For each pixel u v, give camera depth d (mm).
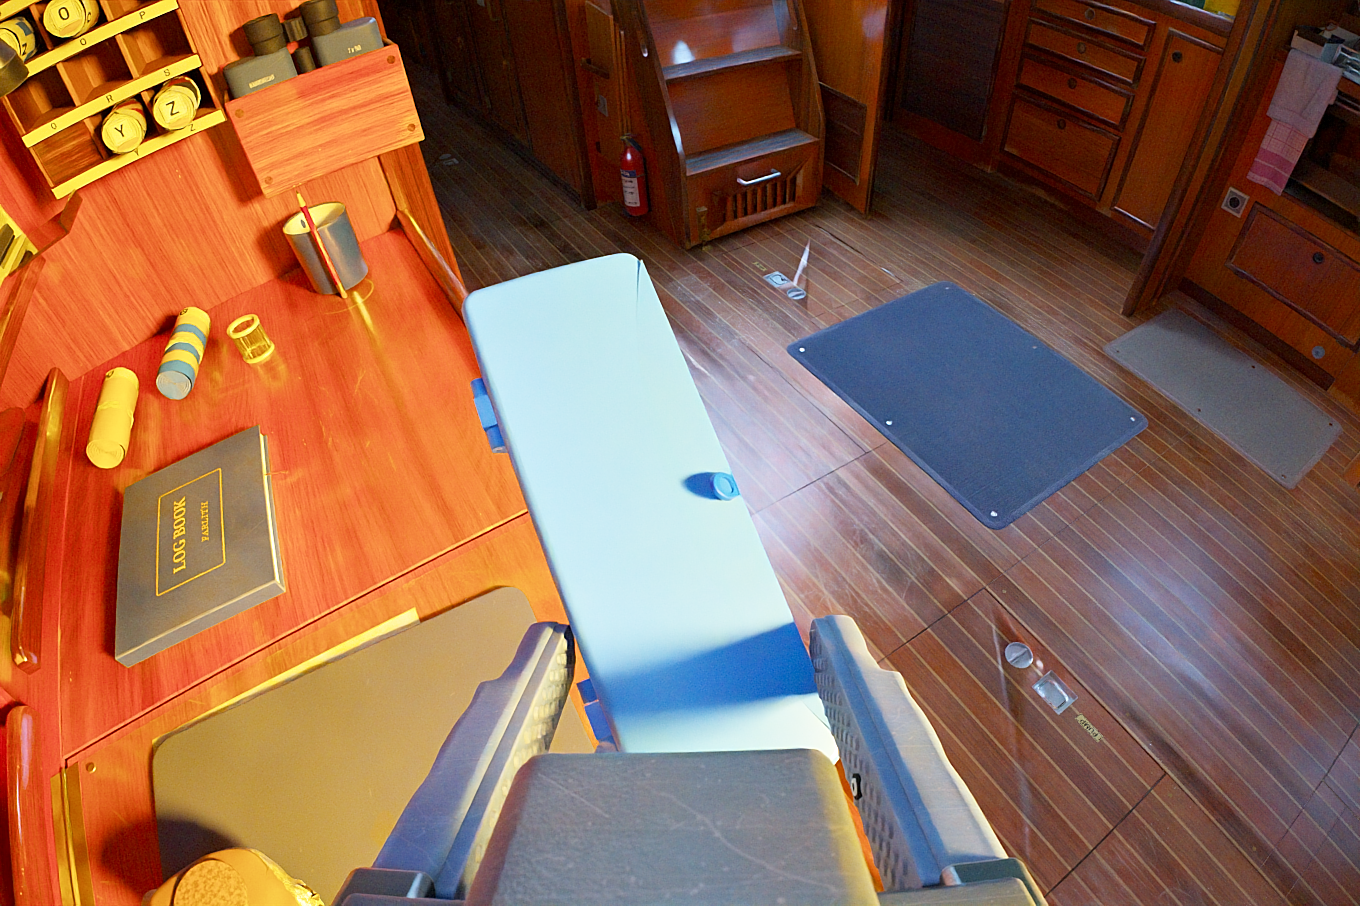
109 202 609
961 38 2460
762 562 177
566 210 2567
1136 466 1683
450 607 491
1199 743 1227
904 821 99
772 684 171
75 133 477
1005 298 2144
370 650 463
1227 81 1420
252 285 792
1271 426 1775
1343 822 1094
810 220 2462
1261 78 1524
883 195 2595
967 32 2424
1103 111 2127
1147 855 1105
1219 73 1419
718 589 173
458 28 2784
